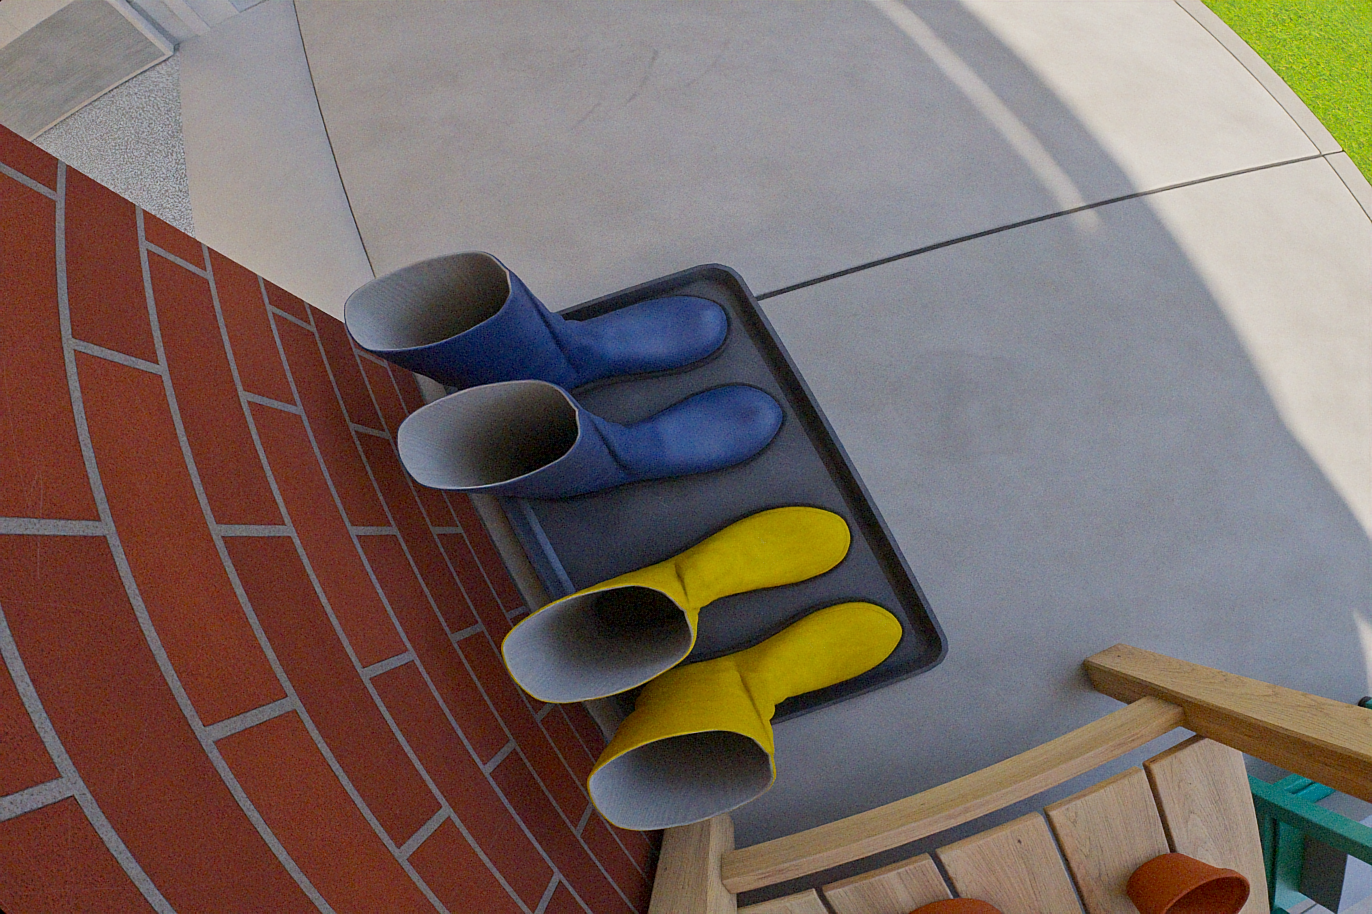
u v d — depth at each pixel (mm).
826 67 948
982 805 596
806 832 655
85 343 301
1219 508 852
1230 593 836
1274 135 929
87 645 223
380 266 919
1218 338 883
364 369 731
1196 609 835
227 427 421
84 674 213
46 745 172
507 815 486
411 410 824
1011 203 912
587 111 944
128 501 295
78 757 184
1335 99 943
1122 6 969
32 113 916
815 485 866
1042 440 870
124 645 245
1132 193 917
